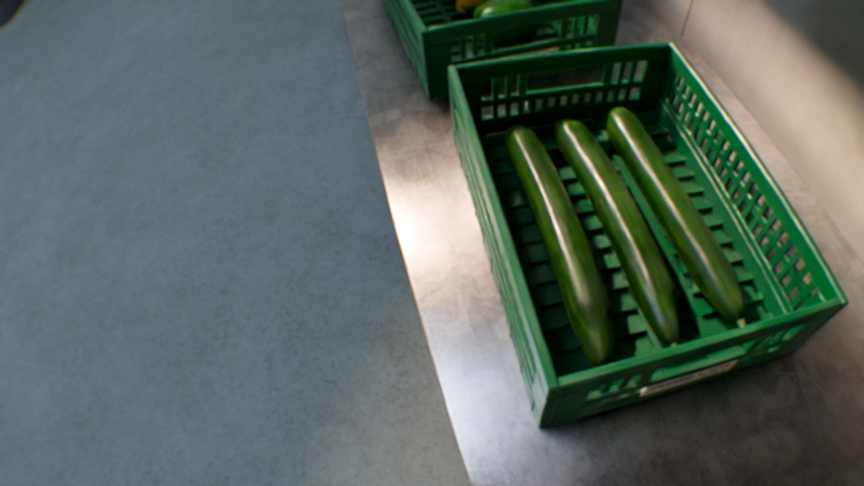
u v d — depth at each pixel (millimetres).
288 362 715
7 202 868
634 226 534
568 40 700
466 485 639
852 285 573
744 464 465
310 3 1214
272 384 697
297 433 663
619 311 535
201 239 821
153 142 947
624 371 388
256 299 765
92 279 773
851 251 600
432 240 587
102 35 1204
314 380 703
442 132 676
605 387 423
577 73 751
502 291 517
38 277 771
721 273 509
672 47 607
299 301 766
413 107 702
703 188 625
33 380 669
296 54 1091
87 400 662
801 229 463
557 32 793
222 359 712
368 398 693
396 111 697
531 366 434
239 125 967
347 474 639
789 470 461
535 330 401
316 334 739
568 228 528
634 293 518
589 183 578
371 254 812
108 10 1288
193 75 1063
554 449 472
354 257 809
